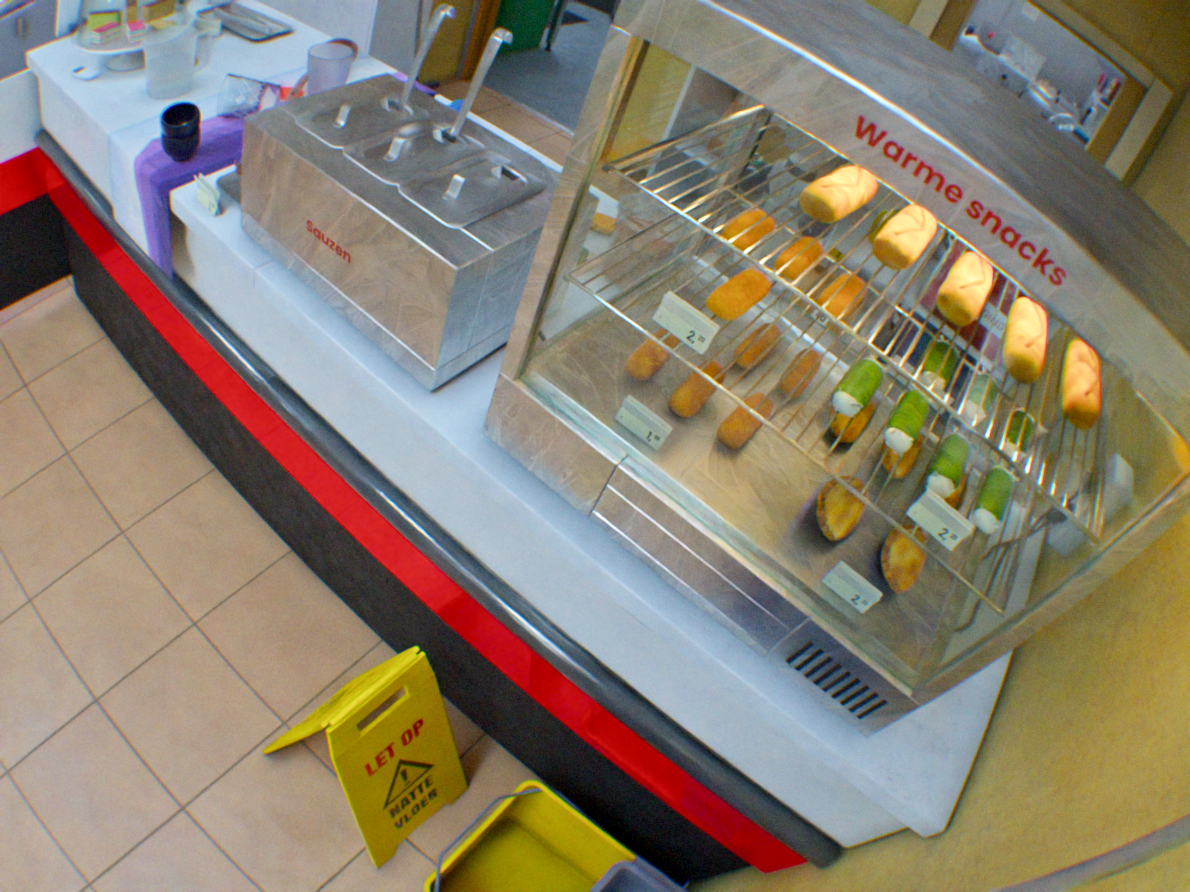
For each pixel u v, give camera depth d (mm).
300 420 1208
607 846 1251
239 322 1230
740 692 835
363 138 925
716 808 1088
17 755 1184
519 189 930
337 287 968
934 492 682
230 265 1072
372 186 865
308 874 1266
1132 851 324
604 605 974
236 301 1198
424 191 880
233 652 1529
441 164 924
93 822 1168
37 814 1121
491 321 961
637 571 880
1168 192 1408
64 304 1987
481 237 850
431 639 1465
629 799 1327
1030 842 558
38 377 1802
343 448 1191
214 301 1259
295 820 1334
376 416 1085
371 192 857
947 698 865
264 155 921
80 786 1207
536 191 935
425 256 825
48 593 1451
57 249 1881
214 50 1447
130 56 1327
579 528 898
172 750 1341
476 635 1255
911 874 725
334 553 1552
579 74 3878
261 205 987
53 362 1847
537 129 3318
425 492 1109
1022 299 677
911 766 789
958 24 2008
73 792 1191
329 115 950
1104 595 784
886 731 815
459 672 1471
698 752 1015
